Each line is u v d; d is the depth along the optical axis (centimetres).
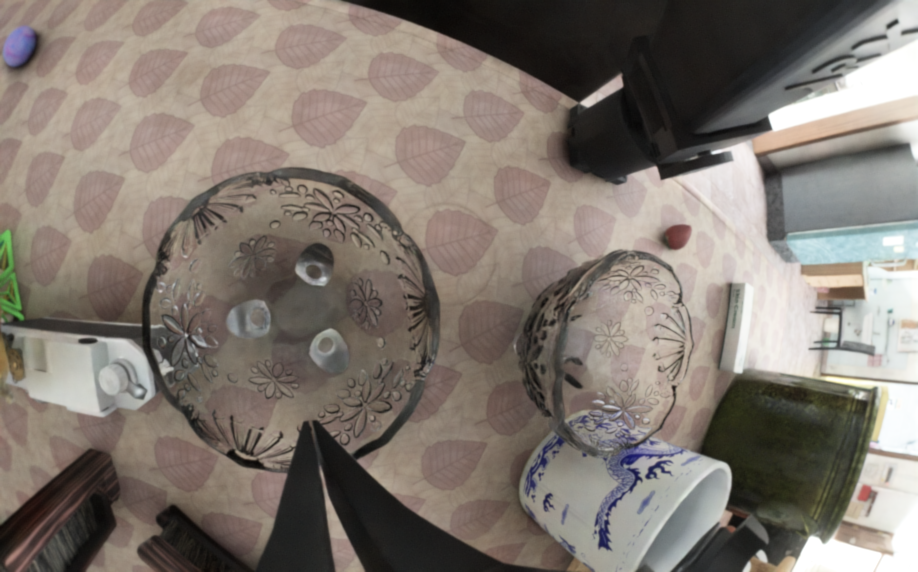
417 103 20.9
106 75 13.2
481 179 22.3
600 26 24.1
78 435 12.1
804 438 19.8
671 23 9.0
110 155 13.9
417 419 20.4
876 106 78.2
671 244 26.8
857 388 18.0
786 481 19.5
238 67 16.9
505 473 22.4
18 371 6.4
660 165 18.9
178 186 15.9
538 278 23.5
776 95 6.7
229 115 16.9
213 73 16.3
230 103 16.9
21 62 8.1
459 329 21.4
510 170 23.0
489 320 22.1
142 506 13.4
